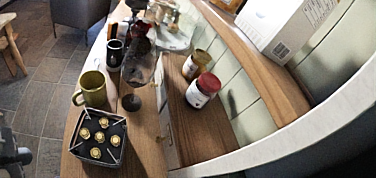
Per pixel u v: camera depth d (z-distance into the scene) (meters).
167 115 0.332
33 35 1.053
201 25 0.582
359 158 0.078
